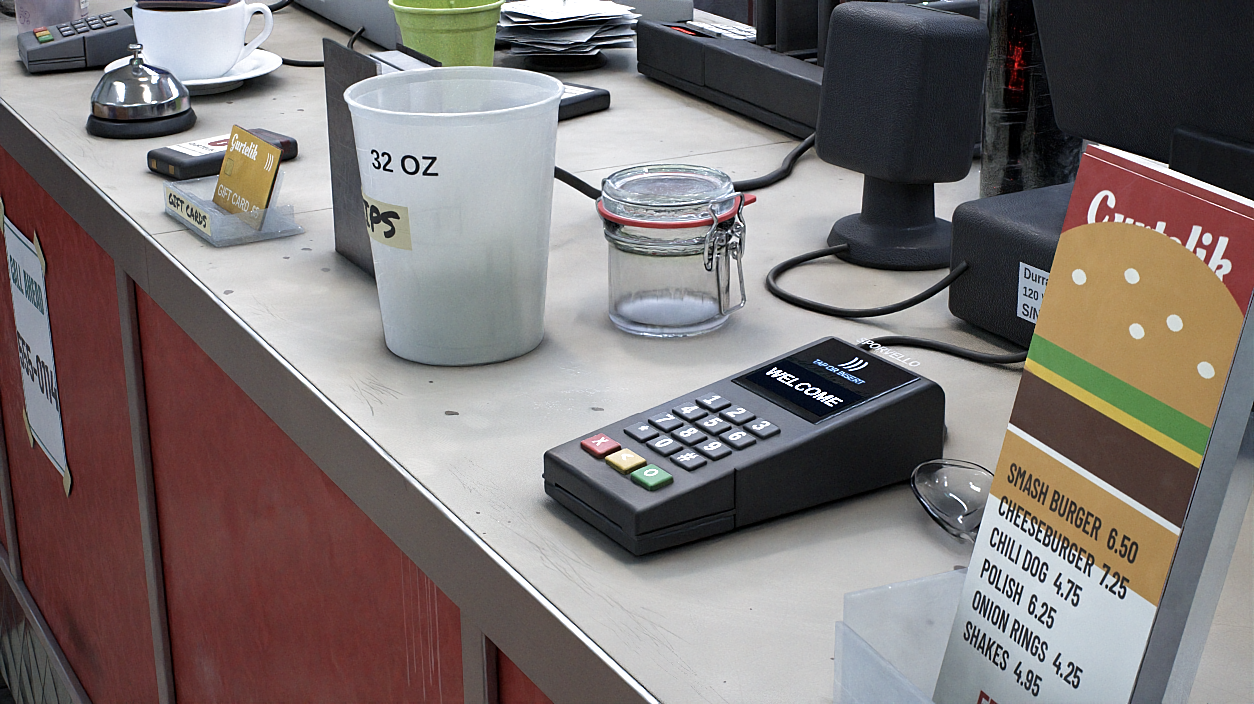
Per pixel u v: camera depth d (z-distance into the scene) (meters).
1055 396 0.669
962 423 1.003
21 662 2.326
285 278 1.237
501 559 0.867
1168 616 0.618
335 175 1.264
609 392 1.050
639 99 1.677
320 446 1.060
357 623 1.157
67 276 1.725
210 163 1.457
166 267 1.288
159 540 1.575
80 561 1.895
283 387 1.102
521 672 0.943
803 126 1.527
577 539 0.884
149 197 1.415
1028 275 1.072
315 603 1.225
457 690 1.026
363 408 1.033
